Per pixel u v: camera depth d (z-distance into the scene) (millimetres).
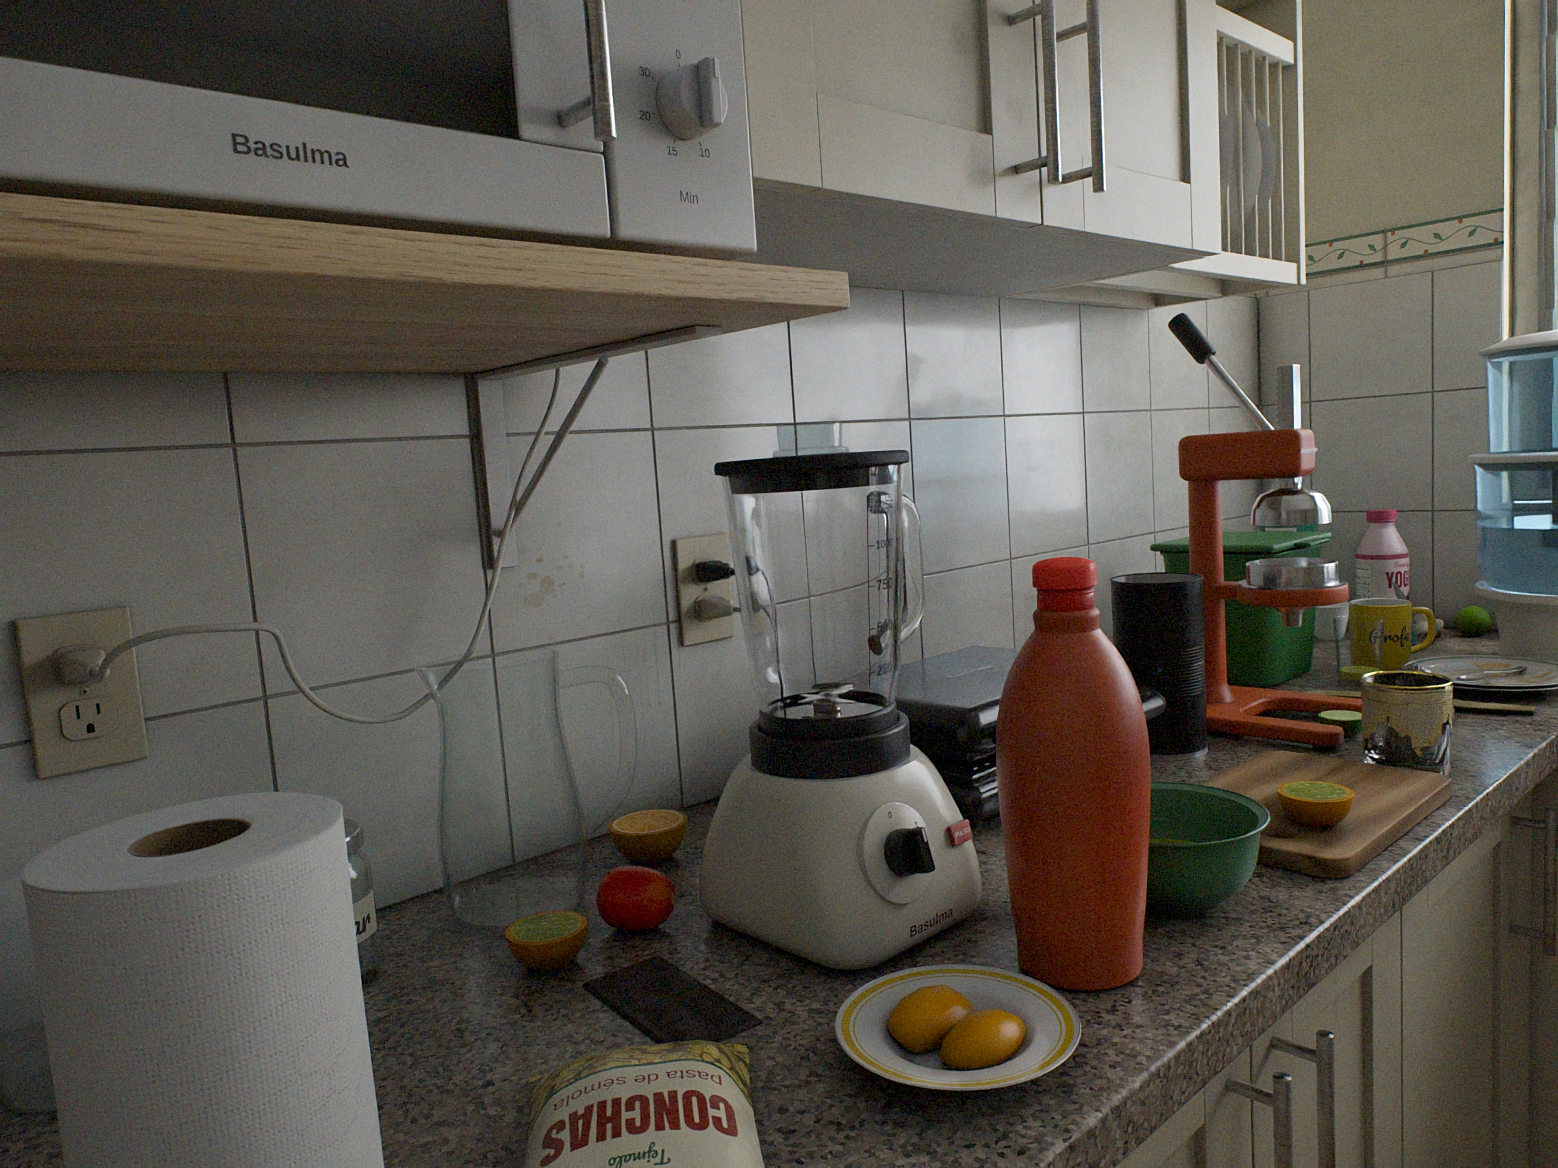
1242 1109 800
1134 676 1232
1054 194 1035
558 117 609
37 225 422
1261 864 917
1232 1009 698
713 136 685
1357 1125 980
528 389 1026
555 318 677
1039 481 1589
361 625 927
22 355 680
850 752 794
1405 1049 1036
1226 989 716
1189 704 1220
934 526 1432
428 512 964
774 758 810
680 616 1152
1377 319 1898
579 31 618
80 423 785
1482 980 1225
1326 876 878
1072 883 709
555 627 1054
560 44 610
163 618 825
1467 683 1384
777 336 1234
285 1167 407
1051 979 730
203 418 839
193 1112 389
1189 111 1202
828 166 833
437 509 969
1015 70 987
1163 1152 722
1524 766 1141
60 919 382
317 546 900
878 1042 648
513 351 837
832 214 916
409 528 953
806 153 817
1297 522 1255
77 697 785
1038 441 1584
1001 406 1521
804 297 696
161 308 549
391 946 871
